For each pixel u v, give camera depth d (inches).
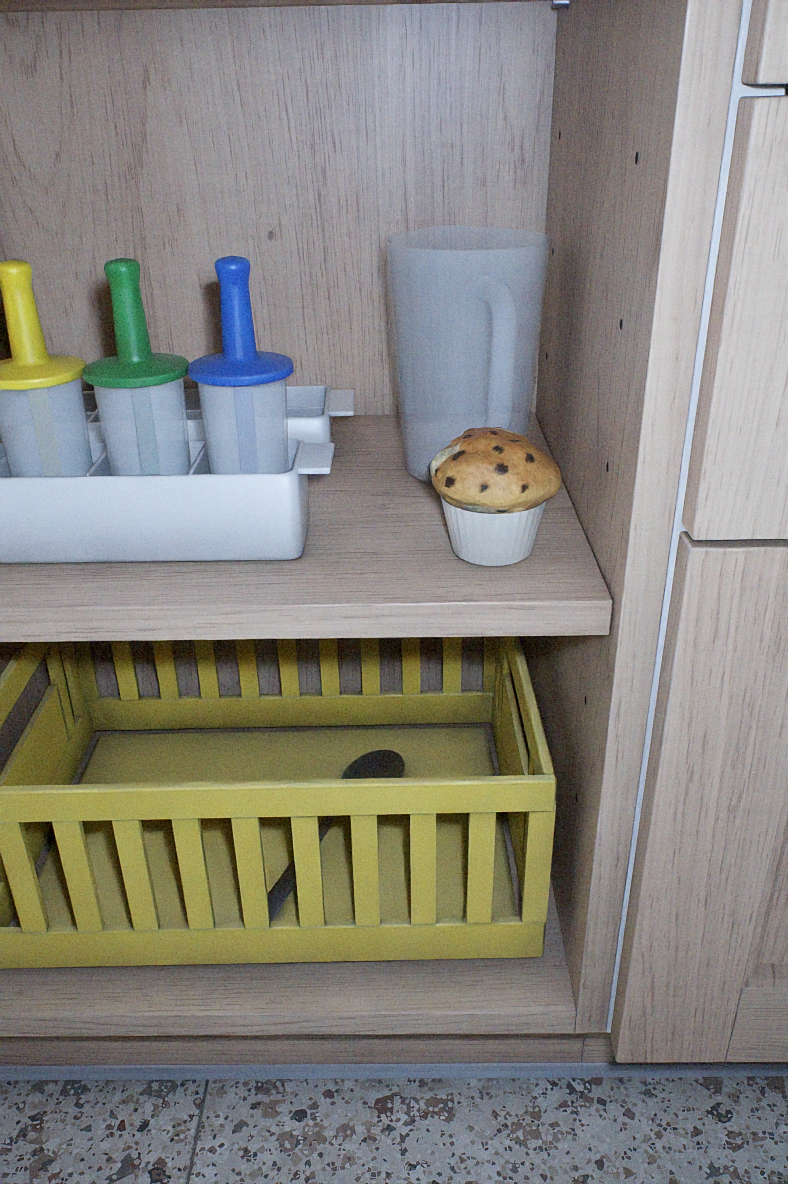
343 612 16.79
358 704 29.55
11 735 25.66
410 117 22.95
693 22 12.15
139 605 16.80
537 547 18.62
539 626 16.89
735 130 12.58
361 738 29.28
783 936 19.12
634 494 15.21
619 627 16.37
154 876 24.28
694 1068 24.44
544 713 25.35
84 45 22.28
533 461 16.92
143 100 22.81
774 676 15.87
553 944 22.63
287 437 22.53
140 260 24.54
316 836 20.10
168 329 25.37
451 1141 23.21
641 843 18.08
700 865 17.86
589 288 18.57
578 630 16.93
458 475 16.79
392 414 26.35
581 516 19.71
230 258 16.48
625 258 15.56
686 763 16.73
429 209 23.92
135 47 22.29
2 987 21.82
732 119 12.66
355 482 21.86
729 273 12.88
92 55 22.38
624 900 19.39
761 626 15.42
